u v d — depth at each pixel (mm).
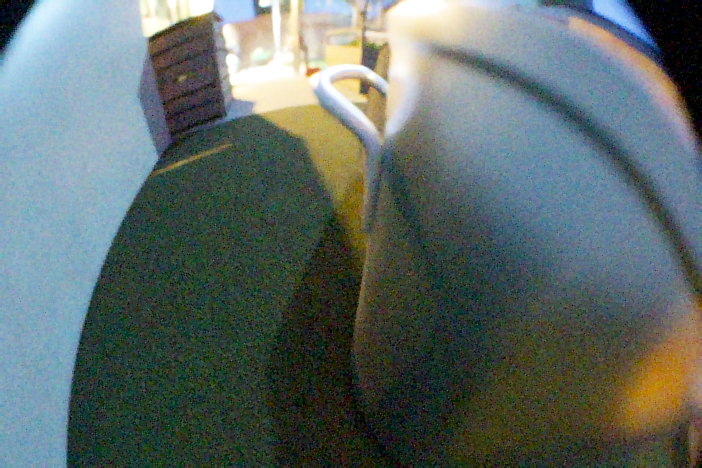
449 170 66
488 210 56
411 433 179
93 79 287
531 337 55
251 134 975
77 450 238
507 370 68
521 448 77
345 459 311
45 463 138
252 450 313
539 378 56
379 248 152
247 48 5134
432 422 138
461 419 107
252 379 374
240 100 1546
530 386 60
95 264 488
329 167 744
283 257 518
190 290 470
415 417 158
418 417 153
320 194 651
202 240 556
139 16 365
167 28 589
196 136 1080
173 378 364
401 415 181
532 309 52
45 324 251
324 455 314
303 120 1063
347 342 413
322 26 5131
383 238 141
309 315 441
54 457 174
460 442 120
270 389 367
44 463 135
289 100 1368
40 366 212
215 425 329
